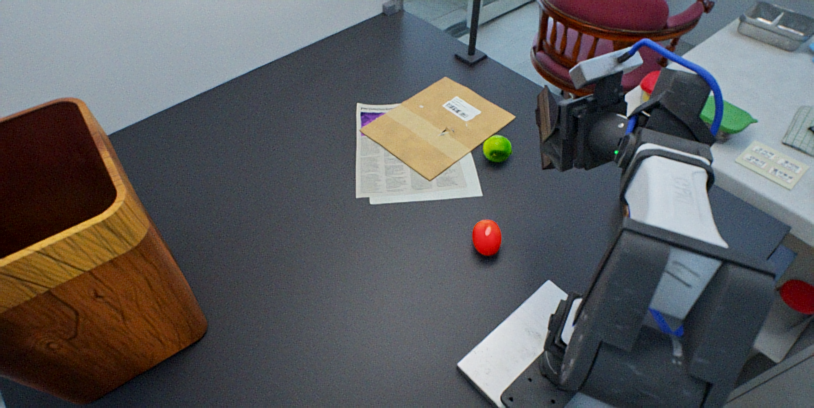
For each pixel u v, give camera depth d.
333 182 0.916
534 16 3.008
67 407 0.650
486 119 1.023
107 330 0.569
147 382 0.671
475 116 1.030
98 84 0.941
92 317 0.539
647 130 0.471
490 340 0.687
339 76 1.138
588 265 0.788
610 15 1.506
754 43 1.229
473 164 0.941
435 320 0.728
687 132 0.491
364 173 0.929
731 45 1.224
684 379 0.291
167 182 0.922
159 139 1.003
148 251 0.533
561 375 0.342
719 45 1.225
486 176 0.921
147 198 0.896
